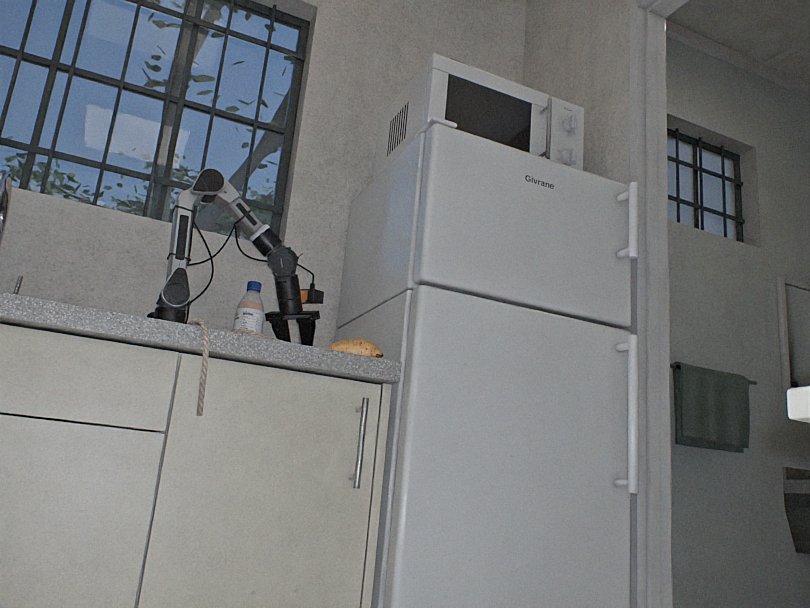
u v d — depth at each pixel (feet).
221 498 4.067
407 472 4.399
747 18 9.173
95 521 3.775
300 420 4.356
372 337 5.357
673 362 8.231
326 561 4.243
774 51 9.747
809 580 8.420
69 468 3.775
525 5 8.428
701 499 7.978
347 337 5.901
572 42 7.323
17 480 3.664
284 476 4.244
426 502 4.405
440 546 4.383
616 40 6.618
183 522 3.956
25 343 3.811
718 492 8.106
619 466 5.087
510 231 5.116
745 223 9.616
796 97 10.329
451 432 4.579
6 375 3.742
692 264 8.700
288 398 4.353
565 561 4.736
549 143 5.863
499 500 4.623
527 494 4.720
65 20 6.377
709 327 8.597
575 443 4.968
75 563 3.695
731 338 8.717
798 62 9.927
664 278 5.857
